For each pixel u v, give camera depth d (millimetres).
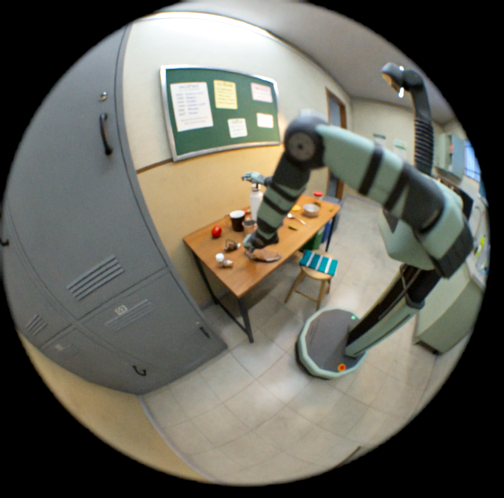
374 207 2595
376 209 2512
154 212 722
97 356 282
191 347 664
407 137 1249
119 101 150
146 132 509
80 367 198
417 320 639
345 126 1935
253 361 869
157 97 437
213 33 271
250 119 820
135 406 374
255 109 800
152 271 391
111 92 119
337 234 1964
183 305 521
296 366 787
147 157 576
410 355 436
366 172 134
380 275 1246
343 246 1742
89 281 253
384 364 534
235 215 846
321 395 551
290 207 288
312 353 672
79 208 194
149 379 533
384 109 1304
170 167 680
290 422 427
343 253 1640
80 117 99
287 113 1000
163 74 355
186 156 689
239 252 730
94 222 234
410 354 444
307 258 1038
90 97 85
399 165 96
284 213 296
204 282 1173
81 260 227
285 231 833
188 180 780
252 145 921
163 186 700
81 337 232
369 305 1022
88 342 254
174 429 352
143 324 420
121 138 205
